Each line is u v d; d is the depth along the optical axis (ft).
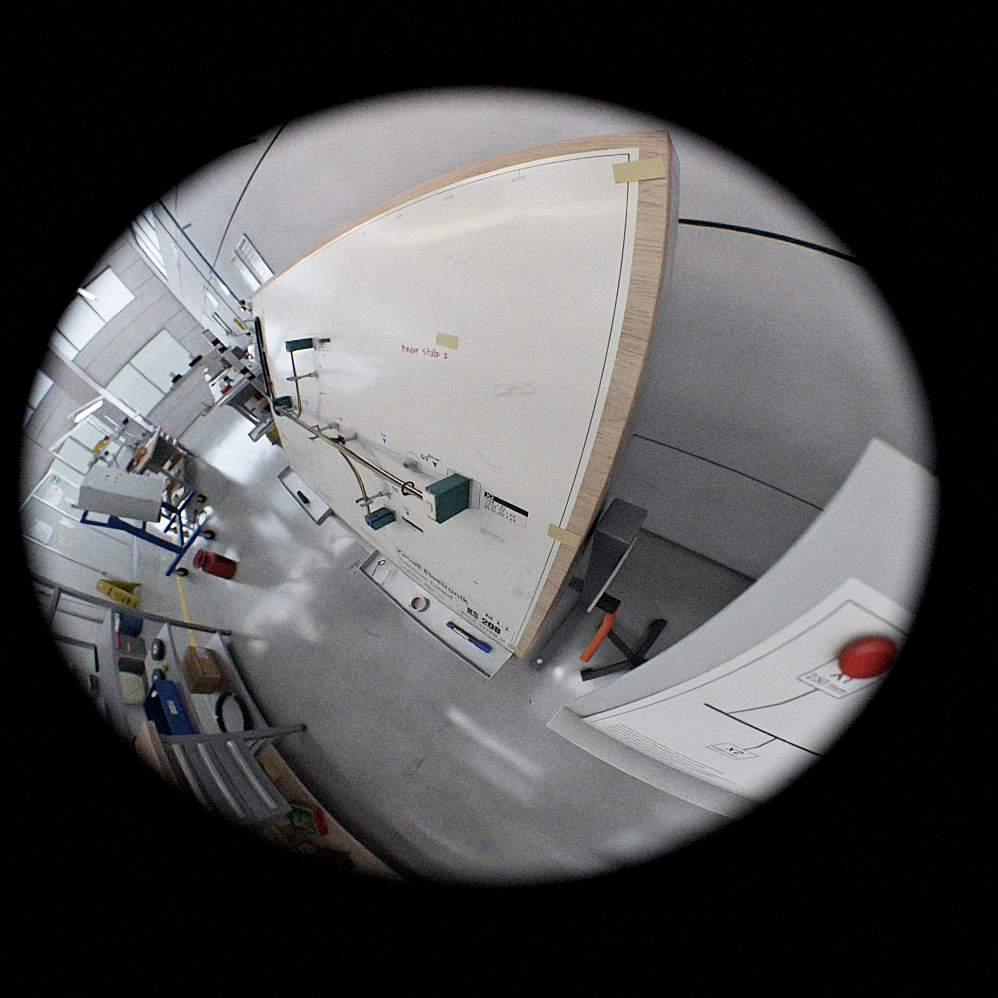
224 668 4.061
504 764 2.641
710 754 0.381
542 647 3.554
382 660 3.981
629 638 3.282
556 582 1.360
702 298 1.166
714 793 0.381
